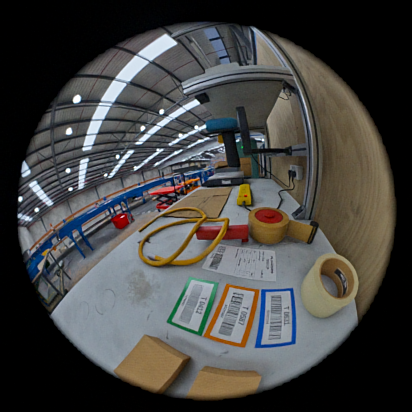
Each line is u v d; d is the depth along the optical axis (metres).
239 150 0.982
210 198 0.586
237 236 0.245
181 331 0.092
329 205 0.228
